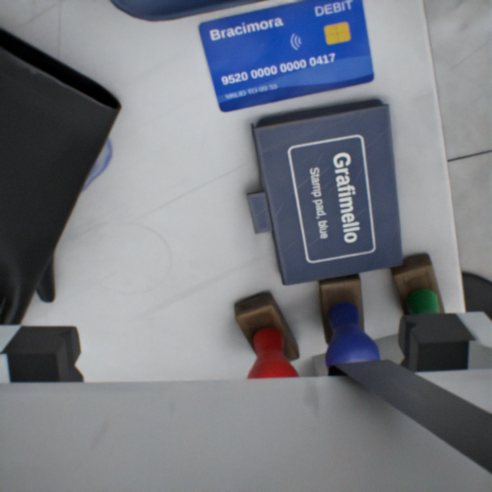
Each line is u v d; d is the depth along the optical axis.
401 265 0.506
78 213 0.487
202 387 0.092
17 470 0.074
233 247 0.508
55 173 0.443
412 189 0.489
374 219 0.485
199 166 0.473
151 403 0.087
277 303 0.536
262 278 0.523
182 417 0.084
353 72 0.442
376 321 0.550
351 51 0.434
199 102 0.449
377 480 0.071
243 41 0.428
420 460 0.074
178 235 0.500
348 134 0.450
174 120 0.455
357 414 0.083
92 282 0.518
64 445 0.078
